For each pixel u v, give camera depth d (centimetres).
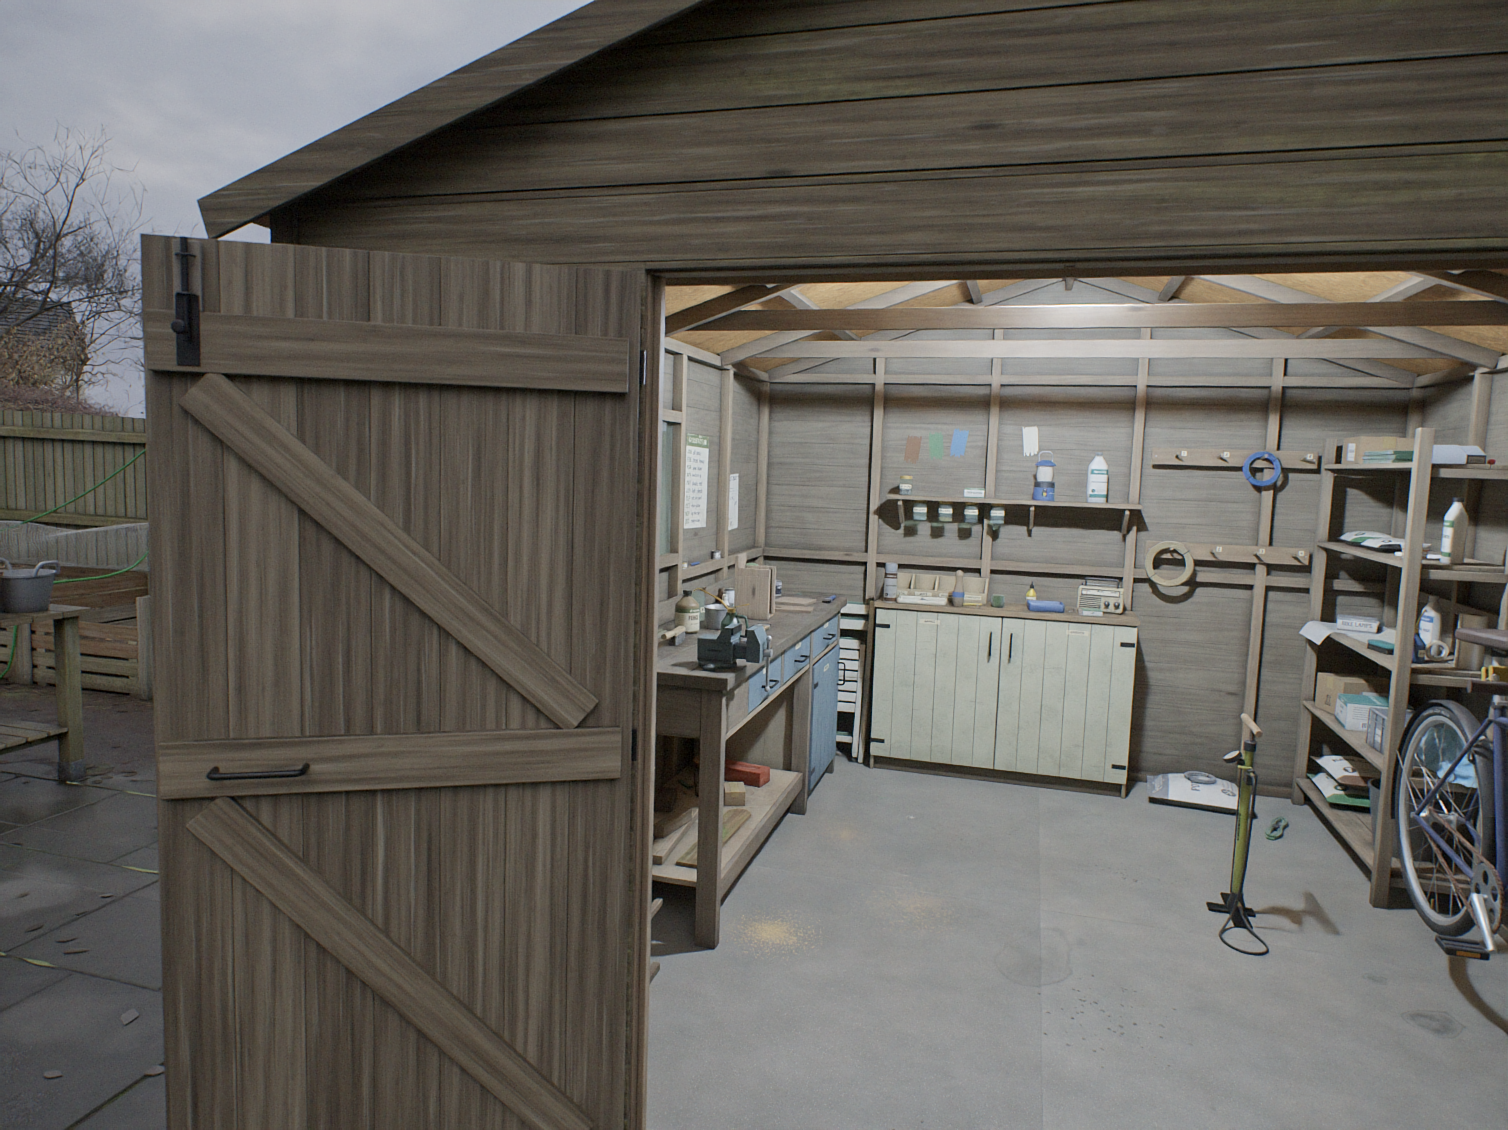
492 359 165.4
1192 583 484.7
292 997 170.6
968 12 155.4
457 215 184.2
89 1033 257.8
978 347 423.2
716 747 305.5
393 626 168.1
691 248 171.8
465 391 166.9
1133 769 500.3
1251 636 475.0
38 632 616.7
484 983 178.4
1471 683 218.0
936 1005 283.6
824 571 537.2
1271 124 144.8
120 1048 251.8
